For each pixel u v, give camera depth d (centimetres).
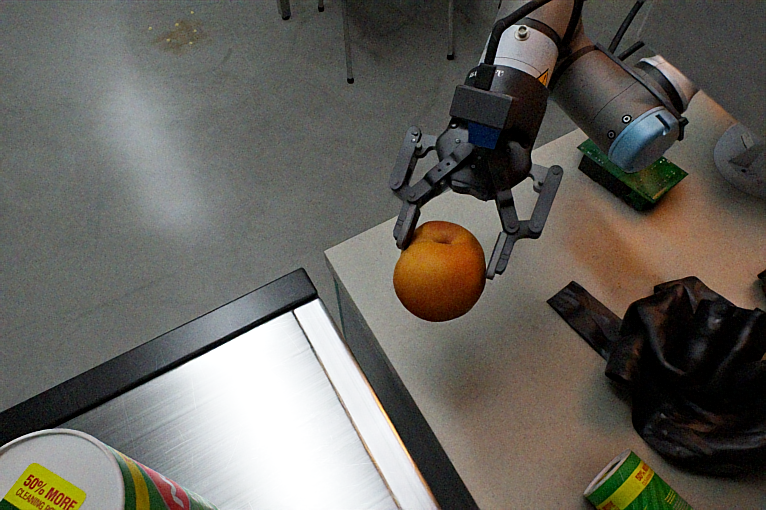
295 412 42.0
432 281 46.8
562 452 63.6
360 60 226.0
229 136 207.1
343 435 41.1
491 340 70.2
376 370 81.3
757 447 58.7
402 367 68.6
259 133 207.7
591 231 77.9
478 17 237.9
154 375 43.9
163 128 209.1
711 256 75.8
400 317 71.8
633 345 64.5
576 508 60.8
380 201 192.3
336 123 209.8
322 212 190.3
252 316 46.0
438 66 224.0
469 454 63.6
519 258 75.9
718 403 65.0
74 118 211.8
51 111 213.6
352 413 41.9
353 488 39.4
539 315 71.8
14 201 193.4
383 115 211.5
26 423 42.0
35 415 42.3
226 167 200.0
